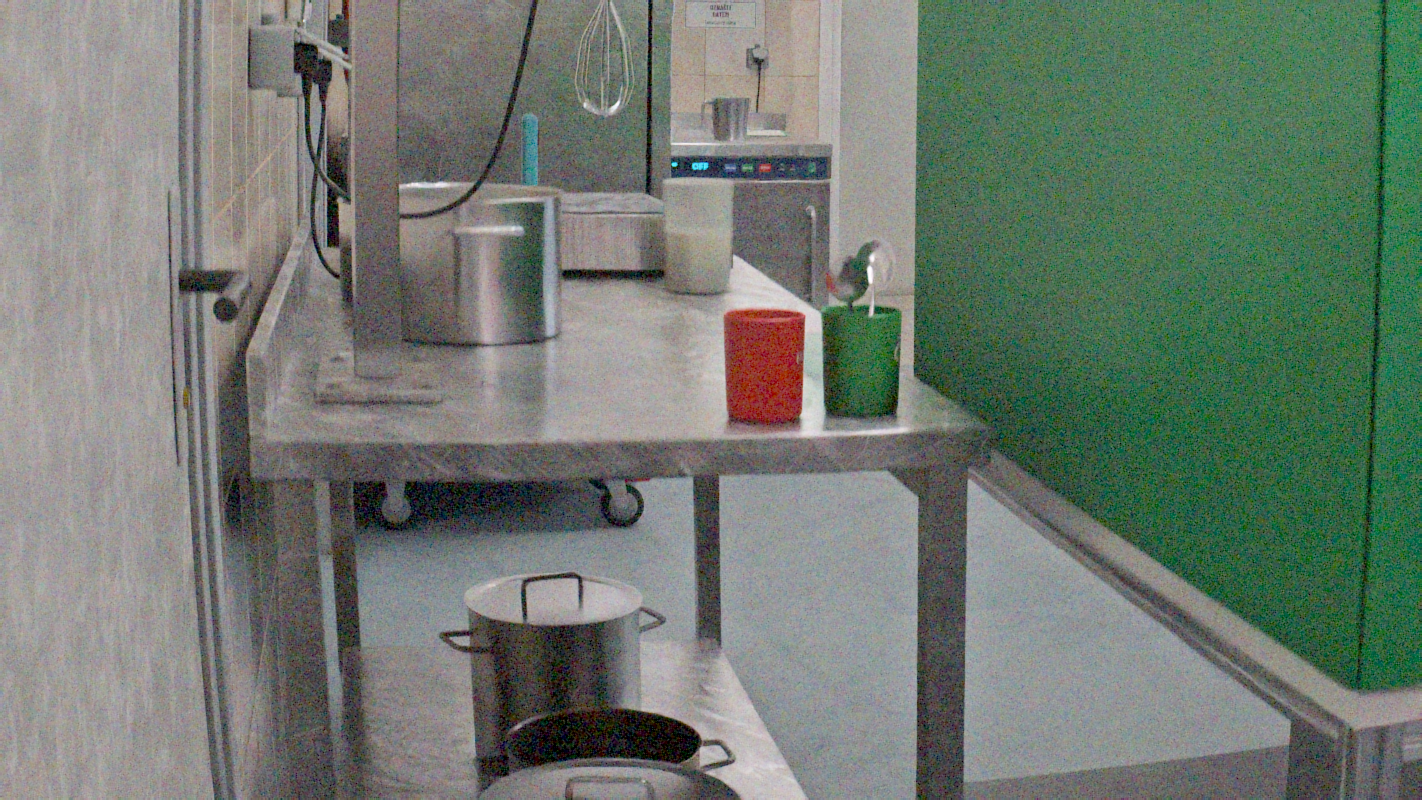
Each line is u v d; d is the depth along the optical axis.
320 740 1.673
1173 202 1.694
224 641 1.484
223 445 1.709
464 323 2.214
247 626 1.853
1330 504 1.389
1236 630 1.550
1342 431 1.377
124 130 1.130
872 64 9.025
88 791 0.853
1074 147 1.941
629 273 2.923
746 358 1.845
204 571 1.440
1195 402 1.635
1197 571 1.617
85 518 0.926
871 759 3.185
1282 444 1.471
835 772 3.117
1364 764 1.357
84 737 0.861
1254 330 1.527
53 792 0.763
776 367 1.846
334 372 1.936
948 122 2.375
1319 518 1.405
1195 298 1.642
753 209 6.142
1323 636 1.388
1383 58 1.350
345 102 6.515
